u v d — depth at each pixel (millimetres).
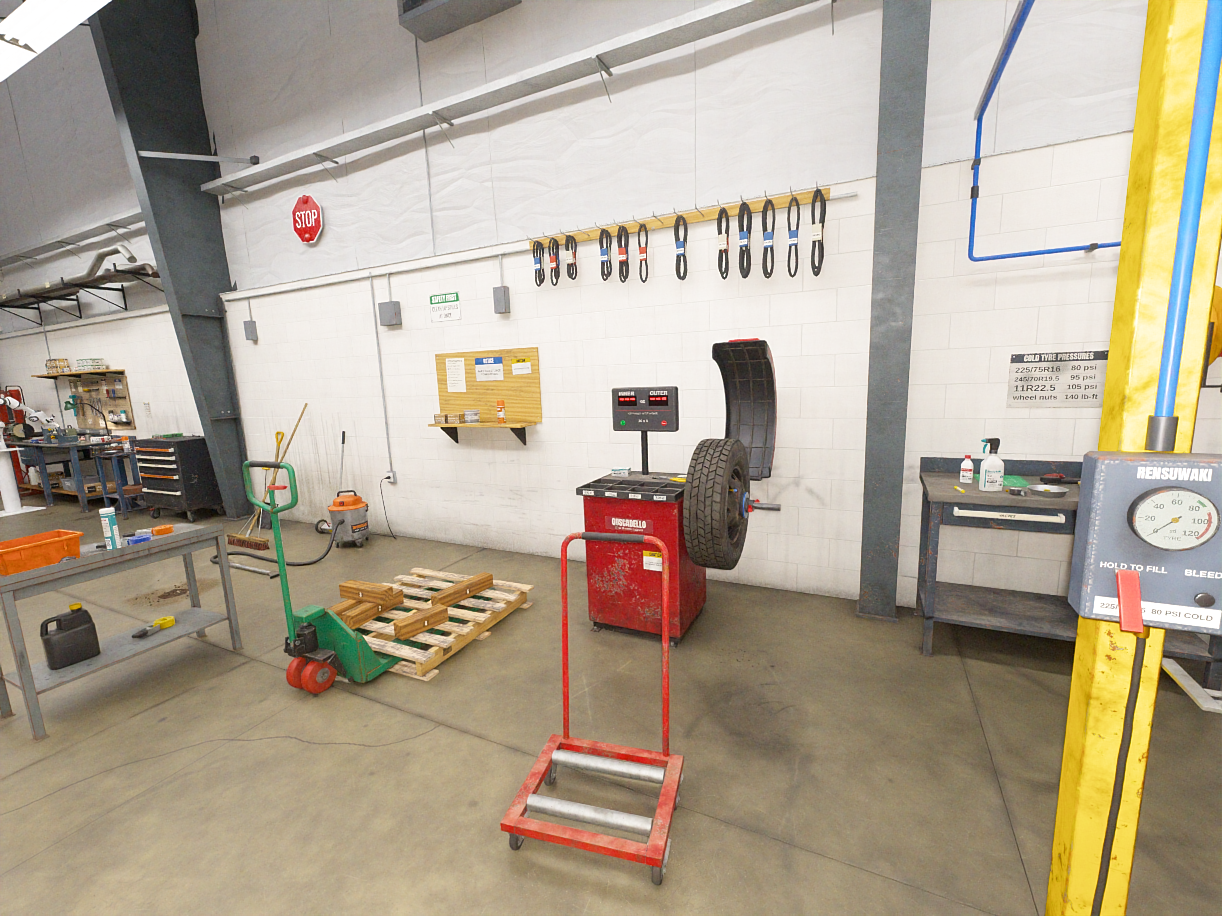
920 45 2479
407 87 4661
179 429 6994
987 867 1637
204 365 6007
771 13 3260
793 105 3340
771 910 1534
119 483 6495
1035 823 1785
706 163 3652
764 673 2722
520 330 4365
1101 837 1074
